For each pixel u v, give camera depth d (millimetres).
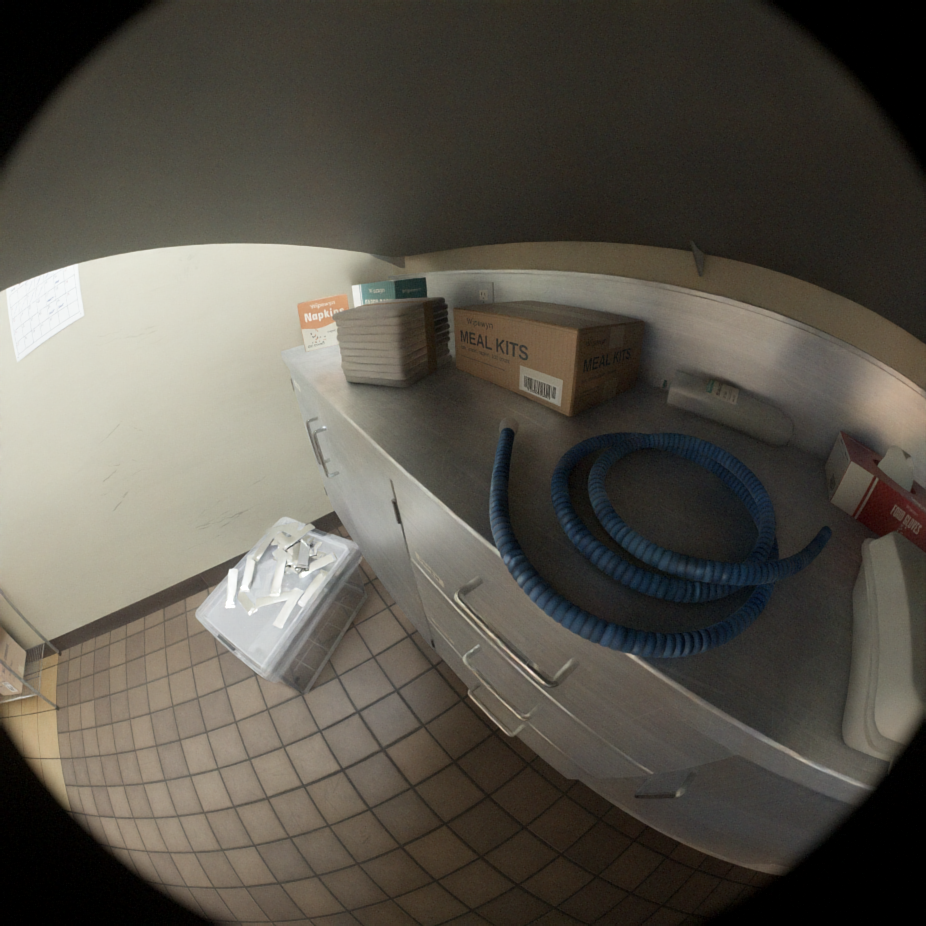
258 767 475
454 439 403
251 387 998
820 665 81
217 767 414
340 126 129
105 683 438
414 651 941
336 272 1035
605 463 313
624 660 162
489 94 103
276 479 1195
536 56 64
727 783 110
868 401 187
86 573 597
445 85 95
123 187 79
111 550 702
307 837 299
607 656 175
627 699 192
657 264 451
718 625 141
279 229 393
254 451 1090
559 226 429
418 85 94
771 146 55
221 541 1092
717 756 109
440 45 60
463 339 594
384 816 422
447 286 931
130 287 543
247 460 1081
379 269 1138
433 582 496
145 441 759
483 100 110
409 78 86
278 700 716
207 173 133
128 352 621
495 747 635
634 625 174
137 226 157
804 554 150
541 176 229
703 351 437
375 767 568
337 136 143
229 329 863
